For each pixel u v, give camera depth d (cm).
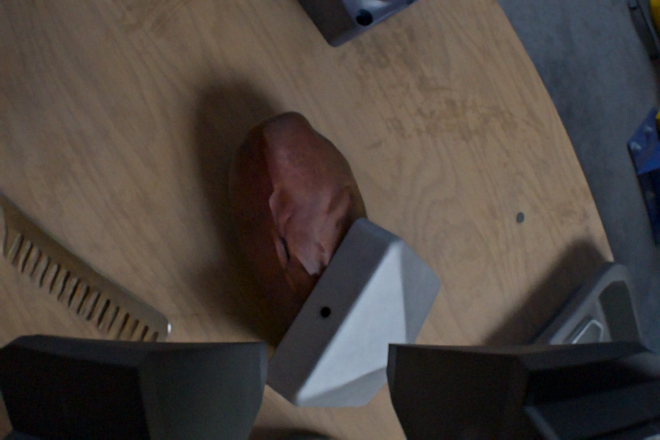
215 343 10.2
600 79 149.3
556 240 34.4
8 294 22.1
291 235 21.6
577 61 144.2
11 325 22.2
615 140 154.5
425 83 29.2
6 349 5.6
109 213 23.9
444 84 29.7
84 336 23.9
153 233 24.8
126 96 23.5
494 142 31.4
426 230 30.2
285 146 21.2
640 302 171.9
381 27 27.9
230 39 25.1
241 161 22.1
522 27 134.5
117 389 5.6
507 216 32.4
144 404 5.7
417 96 29.1
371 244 21.6
